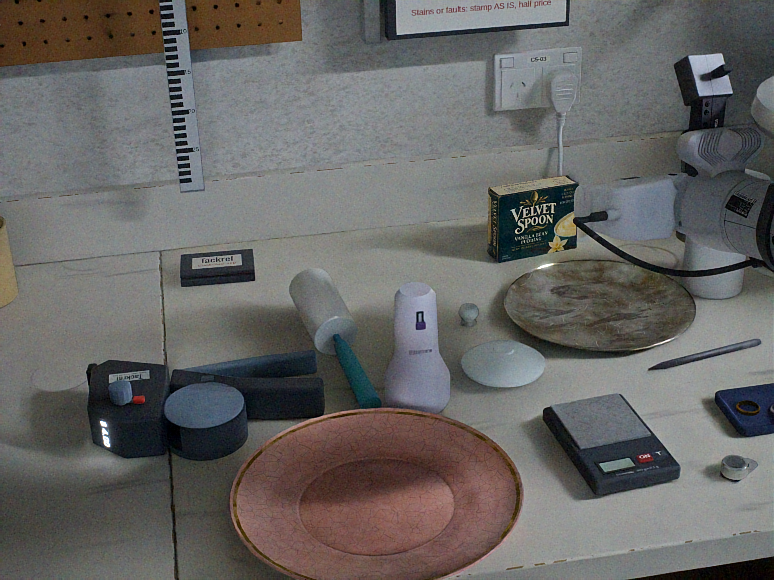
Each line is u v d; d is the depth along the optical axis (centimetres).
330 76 153.3
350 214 160.3
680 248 154.1
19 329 140.9
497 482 110.2
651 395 124.9
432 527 106.6
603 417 117.9
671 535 105.6
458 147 160.8
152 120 151.7
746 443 117.1
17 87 146.8
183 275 148.2
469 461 113.7
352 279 149.4
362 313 141.8
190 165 148.9
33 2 140.5
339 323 131.7
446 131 159.5
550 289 145.0
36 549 106.5
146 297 146.9
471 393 126.3
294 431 117.4
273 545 103.5
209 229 157.7
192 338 137.9
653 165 164.9
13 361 134.6
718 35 160.1
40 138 150.2
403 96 156.2
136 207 154.5
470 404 124.5
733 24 159.7
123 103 150.1
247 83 151.8
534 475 113.8
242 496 109.0
